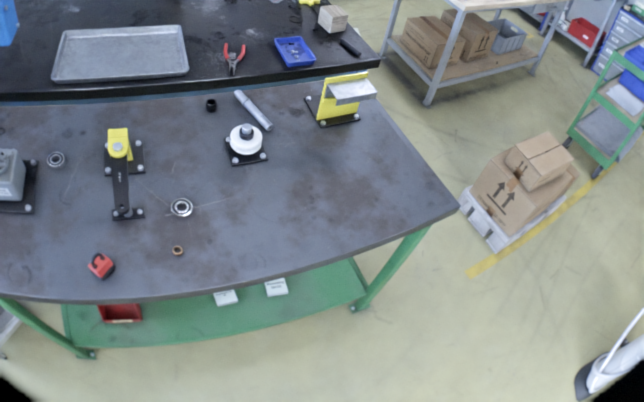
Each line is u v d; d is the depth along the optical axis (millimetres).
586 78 3273
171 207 749
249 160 935
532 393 720
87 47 1227
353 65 1446
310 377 949
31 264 509
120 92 1102
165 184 819
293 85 1264
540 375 814
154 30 1388
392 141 1085
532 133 2458
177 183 830
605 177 2021
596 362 684
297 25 1633
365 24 3653
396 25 3732
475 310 1245
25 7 1365
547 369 835
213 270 643
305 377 947
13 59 1066
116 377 748
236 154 946
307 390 889
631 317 922
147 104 1054
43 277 495
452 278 1421
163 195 789
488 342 1071
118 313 913
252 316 1045
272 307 1093
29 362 592
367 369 994
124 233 668
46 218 628
